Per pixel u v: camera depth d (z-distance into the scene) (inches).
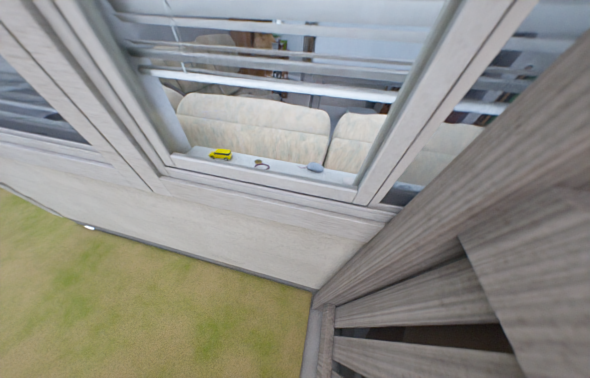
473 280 8.23
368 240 15.98
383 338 18.32
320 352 26.69
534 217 5.60
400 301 13.07
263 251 26.75
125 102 11.70
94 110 12.12
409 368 10.71
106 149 15.57
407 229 10.56
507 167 5.84
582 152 4.59
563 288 4.66
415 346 10.66
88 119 13.21
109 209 30.87
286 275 35.18
